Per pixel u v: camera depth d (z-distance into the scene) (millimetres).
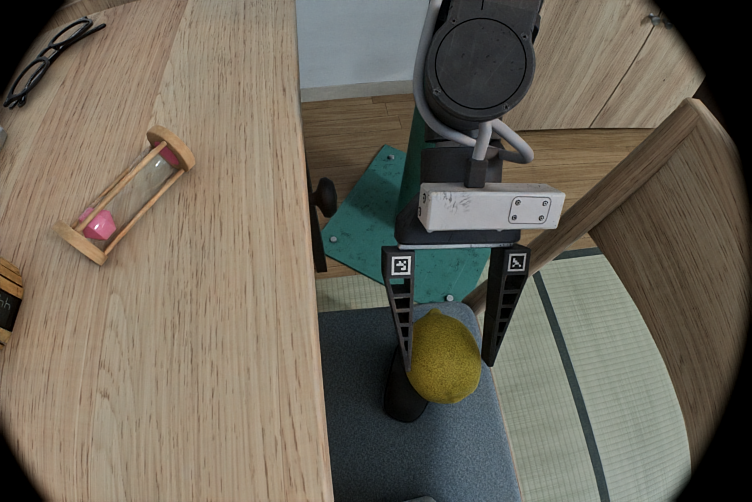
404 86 1286
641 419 796
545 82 985
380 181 1110
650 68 942
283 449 150
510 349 884
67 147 235
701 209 203
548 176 1142
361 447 405
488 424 416
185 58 279
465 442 407
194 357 168
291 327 175
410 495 381
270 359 168
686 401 236
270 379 164
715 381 207
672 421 788
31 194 215
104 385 161
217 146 231
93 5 376
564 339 895
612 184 256
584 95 1040
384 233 1023
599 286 962
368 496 381
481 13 166
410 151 752
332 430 413
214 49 284
